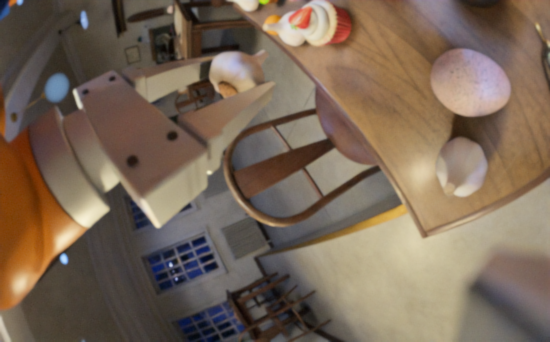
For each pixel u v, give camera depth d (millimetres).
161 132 93
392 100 204
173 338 2283
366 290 948
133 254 2769
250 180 644
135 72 123
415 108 182
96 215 80
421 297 600
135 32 2912
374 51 195
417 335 623
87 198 69
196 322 2680
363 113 251
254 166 667
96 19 2002
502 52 66
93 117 85
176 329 2429
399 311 734
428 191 198
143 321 2065
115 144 80
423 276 585
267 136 2231
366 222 816
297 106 1570
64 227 59
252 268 3276
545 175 55
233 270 3178
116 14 2230
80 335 861
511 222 256
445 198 178
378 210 878
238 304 1819
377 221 755
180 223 3301
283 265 2164
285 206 2468
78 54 2320
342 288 1178
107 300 1826
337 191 626
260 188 633
